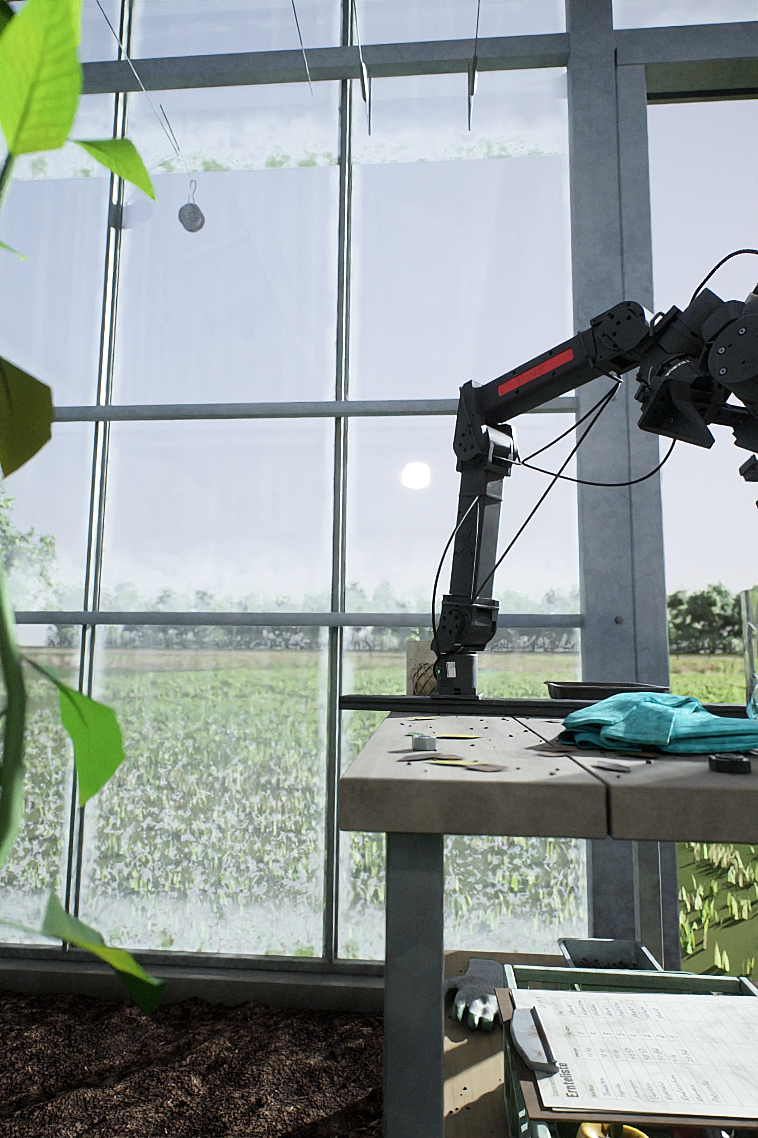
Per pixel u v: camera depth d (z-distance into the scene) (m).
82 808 1.692
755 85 1.772
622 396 1.617
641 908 1.266
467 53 1.772
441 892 0.462
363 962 1.585
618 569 1.569
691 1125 0.570
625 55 1.721
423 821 0.439
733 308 0.694
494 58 1.769
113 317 1.846
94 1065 1.293
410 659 1.256
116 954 0.286
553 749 0.587
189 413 1.726
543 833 0.432
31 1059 1.304
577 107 1.714
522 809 0.435
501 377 0.971
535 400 0.957
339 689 1.676
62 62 0.252
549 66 1.791
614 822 0.429
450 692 0.984
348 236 1.819
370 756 0.541
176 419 1.756
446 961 1.264
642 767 0.502
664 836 0.426
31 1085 1.230
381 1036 1.416
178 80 1.848
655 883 1.269
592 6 1.744
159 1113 1.170
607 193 1.680
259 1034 1.407
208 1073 1.275
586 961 1.217
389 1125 0.446
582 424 1.617
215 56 1.831
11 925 0.259
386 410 1.686
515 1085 0.751
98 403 1.788
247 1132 1.122
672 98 1.890
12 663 0.264
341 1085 1.253
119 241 1.877
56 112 0.266
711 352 0.598
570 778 0.450
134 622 1.672
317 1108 1.184
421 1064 0.449
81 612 1.686
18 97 0.262
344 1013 1.500
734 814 0.424
